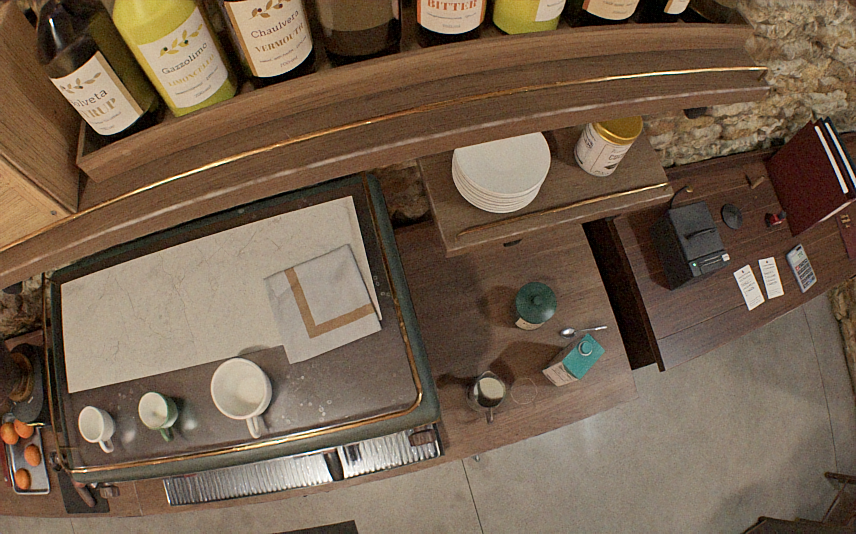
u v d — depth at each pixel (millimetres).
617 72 484
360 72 433
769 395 2035
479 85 473
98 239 433
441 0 398
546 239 1323
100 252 960
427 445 1096
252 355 750
